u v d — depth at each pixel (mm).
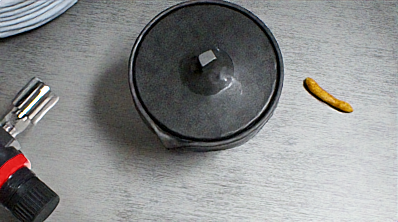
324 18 680
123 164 664
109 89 675
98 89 676
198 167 661
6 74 681
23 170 604
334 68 672
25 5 645
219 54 588
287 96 669
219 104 585
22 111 611
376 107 665
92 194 661
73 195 661
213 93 585
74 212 659
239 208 654
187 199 657
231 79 586
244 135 582
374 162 657
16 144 616
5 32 668
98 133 669
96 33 684
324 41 676
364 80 669
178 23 596
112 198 659
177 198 658
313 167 658
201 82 583
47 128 671
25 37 686
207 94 585
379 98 666
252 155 662
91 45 682
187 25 596
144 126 669
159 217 655
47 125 672
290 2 683
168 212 656
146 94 589
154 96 588
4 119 615
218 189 658
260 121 584
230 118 584
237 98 585
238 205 655
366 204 651
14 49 684
